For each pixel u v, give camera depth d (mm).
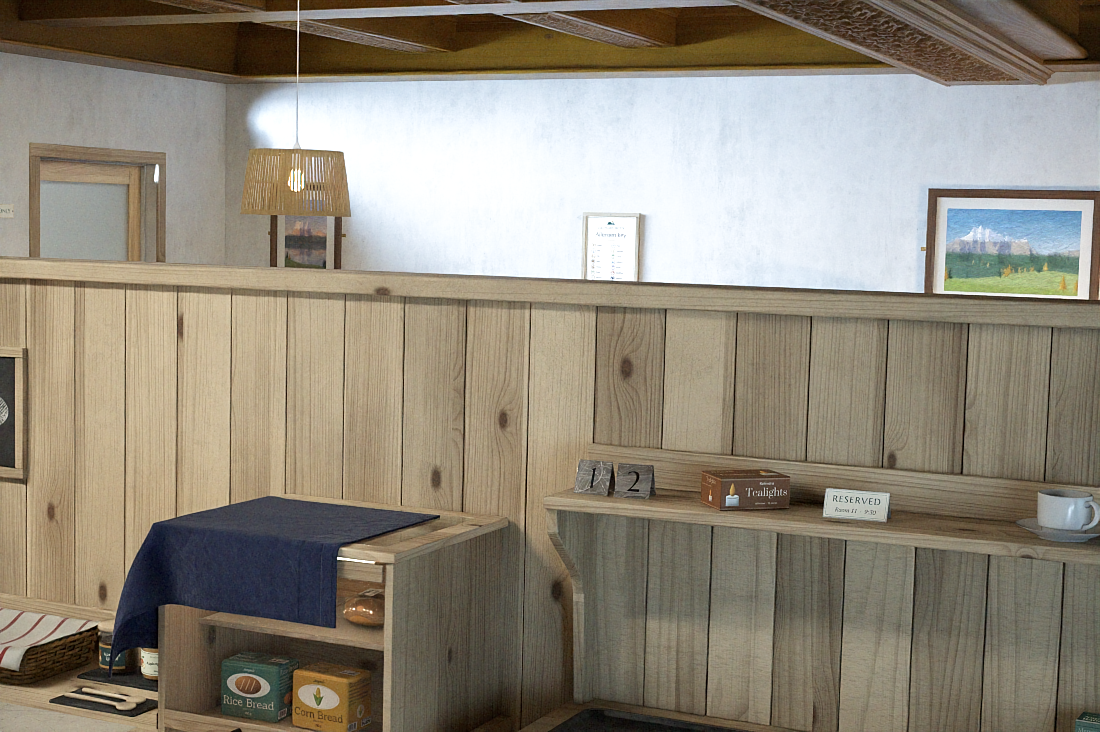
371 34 8631
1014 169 8479
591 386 3077
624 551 3051
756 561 2946
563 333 3094
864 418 2867
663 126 9254
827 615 2898
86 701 3188
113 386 3541
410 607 2851
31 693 3256
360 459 3297
